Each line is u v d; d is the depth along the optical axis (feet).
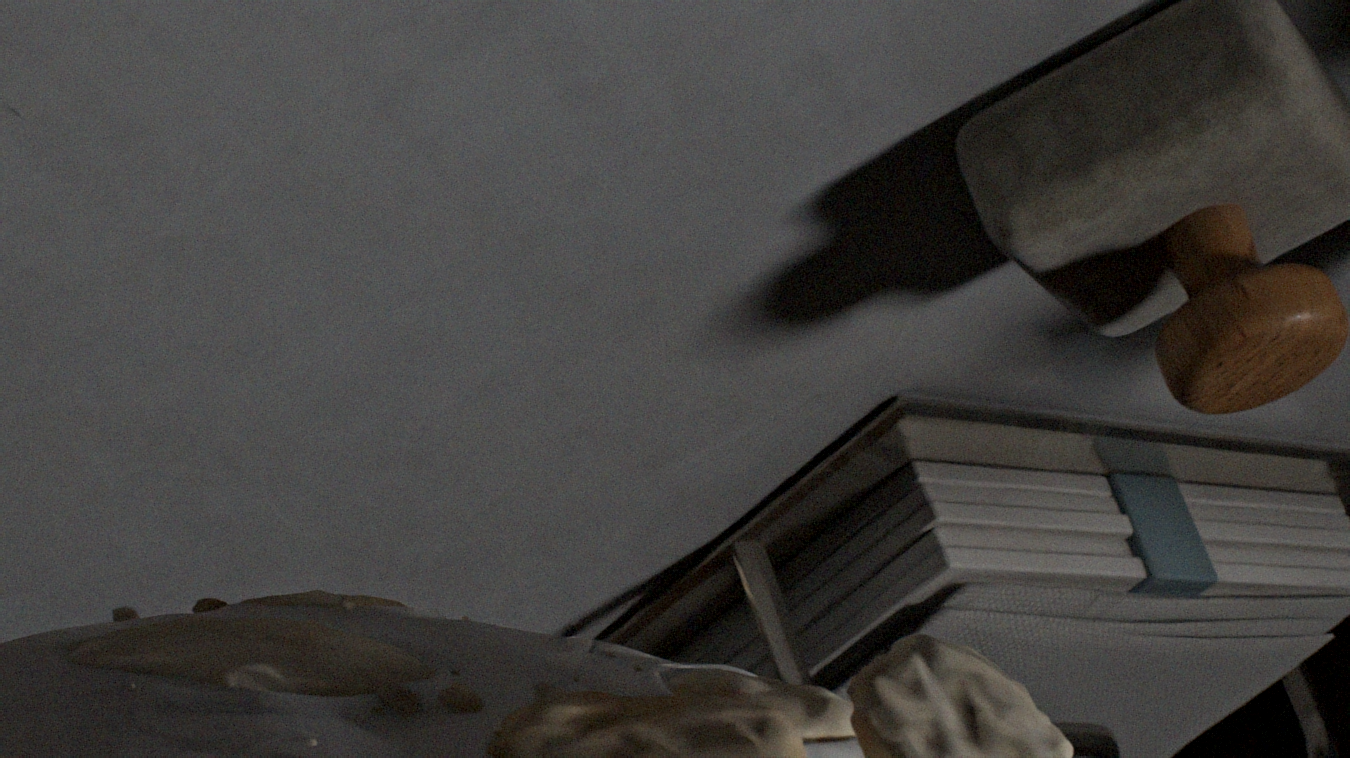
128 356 1.495
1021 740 0.252
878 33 1.455
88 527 1.631
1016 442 1.875
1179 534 1.967
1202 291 1.497
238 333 1.508
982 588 1.840
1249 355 1.490
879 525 1.866
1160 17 1.503
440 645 0.271
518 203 1.485
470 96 1.394
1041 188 1.502
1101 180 1.493
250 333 1.512
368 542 1.749
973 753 0.249
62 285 1.423
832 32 1.442
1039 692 1.991
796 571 1.914
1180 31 1.492
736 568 1.907
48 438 1.538
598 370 1.657
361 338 1.550
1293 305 1.482
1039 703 2.011
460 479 1.717
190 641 0.259
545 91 1.409
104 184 1.364
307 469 1.651
